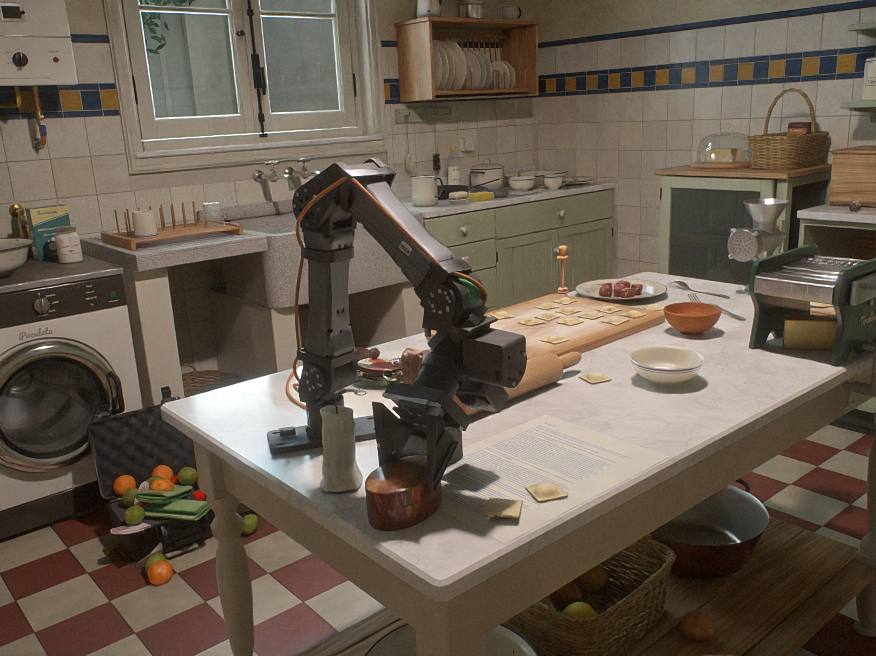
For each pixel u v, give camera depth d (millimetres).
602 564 1921
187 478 2657
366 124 4030
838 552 1995
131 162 3239
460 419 1018
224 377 3464
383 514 976
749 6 3637
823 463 2908
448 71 3901
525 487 1076
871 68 3100
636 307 1974
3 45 2694
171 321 2873
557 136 4638
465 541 952
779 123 3633
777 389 1387
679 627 1742
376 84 3945
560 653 1605
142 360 2873
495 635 1608
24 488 2637
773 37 3576
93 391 2777
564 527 998
